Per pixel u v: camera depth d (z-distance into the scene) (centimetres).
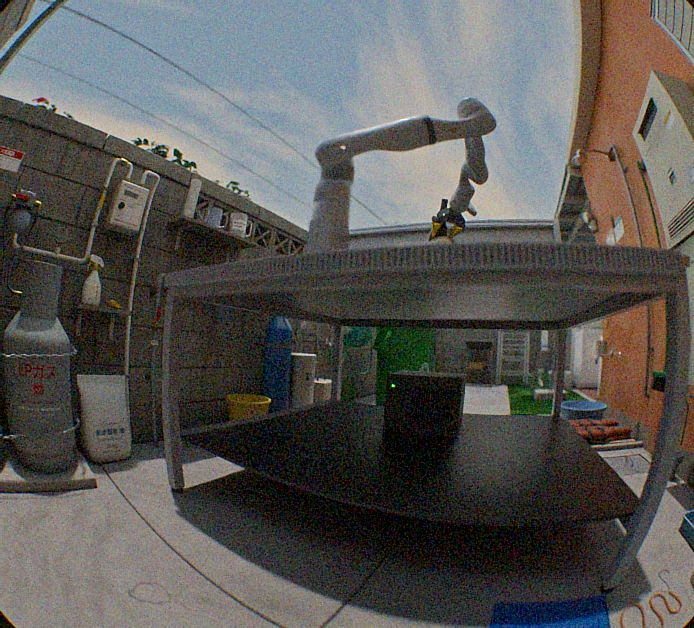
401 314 154.4
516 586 43.0
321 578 54.8
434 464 85.6
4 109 33.4
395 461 89.2
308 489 67.0
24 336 53.5
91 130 86.0
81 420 83.3
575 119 169.6
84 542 37.4
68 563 26.1
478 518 50.4
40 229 74.5
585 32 78.9
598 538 49.2
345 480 73.6
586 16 65.2
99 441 85.3
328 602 45.5
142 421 124.0
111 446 89.7
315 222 69.1
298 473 75.8
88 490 62.1
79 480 60.8
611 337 191.1
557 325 143.8
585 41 86.5
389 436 117.7
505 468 76.6
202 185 155.9
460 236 179.7
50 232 79.7
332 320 191.6
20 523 24.7
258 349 204.7
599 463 63.7
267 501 94.6
